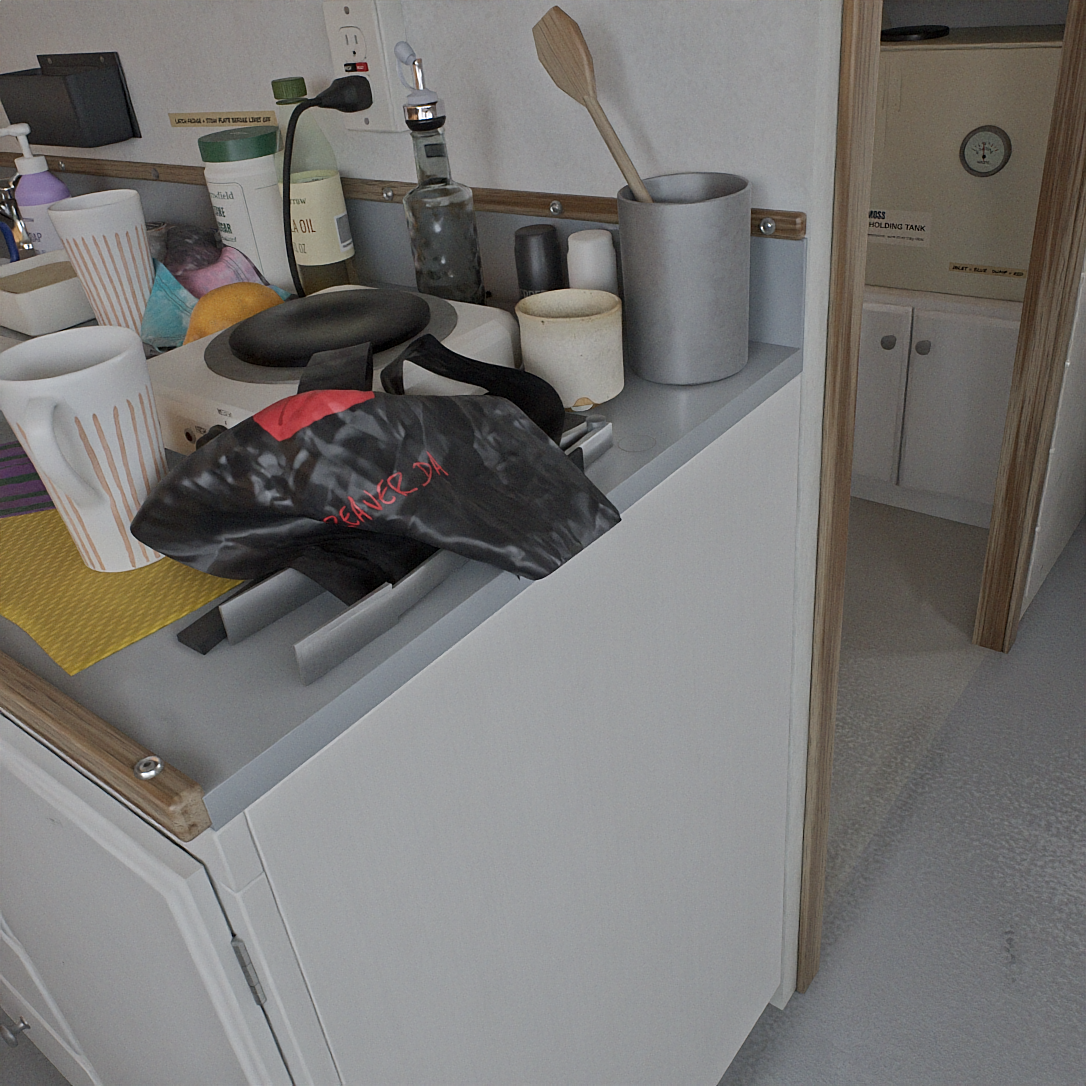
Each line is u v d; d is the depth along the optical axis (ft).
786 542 2.986
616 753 2.471
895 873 4.808
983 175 6.248
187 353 2.541
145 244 3.261
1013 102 6.012
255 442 1.827
